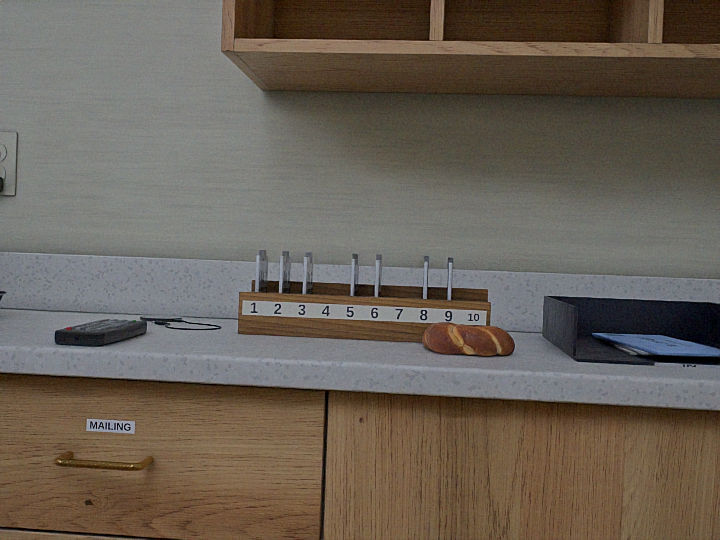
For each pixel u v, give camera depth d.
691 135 1.394
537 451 0.917
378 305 1.156
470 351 1.013
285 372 0.916
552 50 1.142
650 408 0.905
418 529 0.930
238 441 0.949
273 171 1.463
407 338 1.153
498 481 0.921
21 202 1.509
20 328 1.143
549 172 1.417
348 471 0.937
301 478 0.942
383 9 1.435
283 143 1.461
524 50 1.146
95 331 0.977
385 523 0.934
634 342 1.102
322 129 1.455
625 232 1.406
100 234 1.495
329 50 1.172
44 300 1.461
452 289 1.223
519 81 1.311
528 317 1.380
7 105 1.510
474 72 1.260
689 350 1.021
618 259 1.407
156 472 0.959
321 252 1.456
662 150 1.399
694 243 1.395
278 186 1.463
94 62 1.494
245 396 0.948
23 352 0.945
